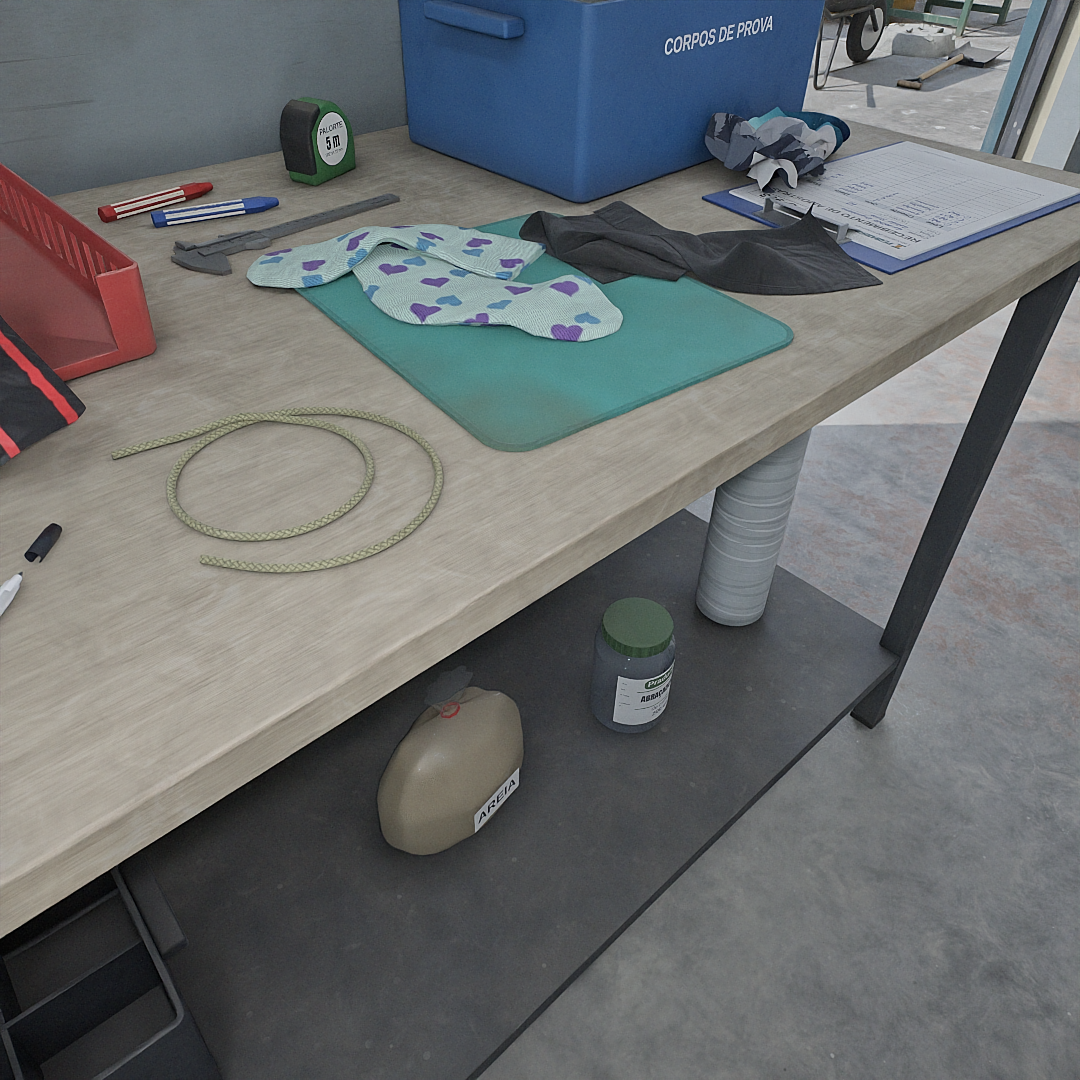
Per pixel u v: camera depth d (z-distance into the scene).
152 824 0.358
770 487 1.211
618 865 1.082
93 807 0.344
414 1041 0.927
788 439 0.601
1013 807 1.369
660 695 1.193
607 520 0.490
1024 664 1.598
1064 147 2.735
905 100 4.640
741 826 1.329
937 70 4.972
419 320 0.655
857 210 0.859
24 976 0.965
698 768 1.193
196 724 0.375
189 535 0.470
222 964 0.983
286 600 0.434
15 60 0.807
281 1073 0.903
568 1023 1.112
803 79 1.037
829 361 0.635
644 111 0.868
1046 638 1.650
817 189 0.904
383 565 0.455
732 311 0.689
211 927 1.014
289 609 0.429
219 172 0.917
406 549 0.465
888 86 4.863
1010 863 1.297
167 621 0.421
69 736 0.369
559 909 1.037
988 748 1.453
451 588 0.443
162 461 0.521
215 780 0.371
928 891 1.259
